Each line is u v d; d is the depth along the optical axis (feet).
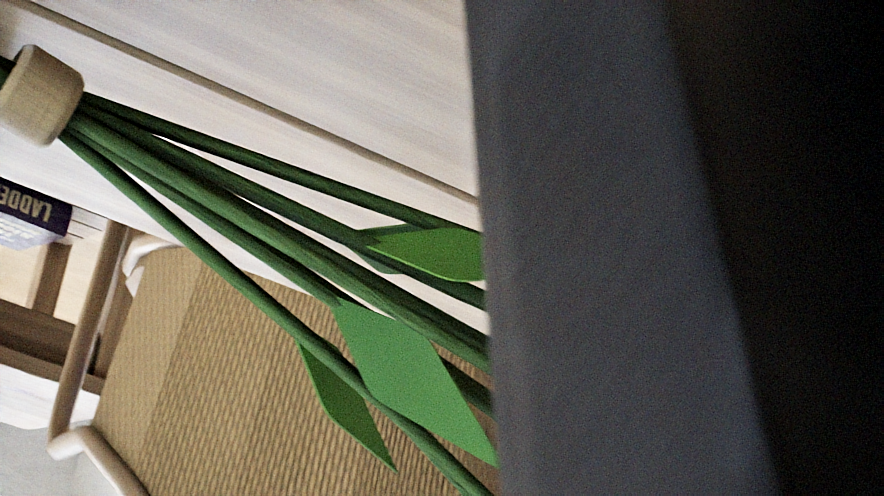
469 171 1.676
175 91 1.636
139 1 1.459
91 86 1.669
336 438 6.270
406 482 6.320
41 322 9.074
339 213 1.876
